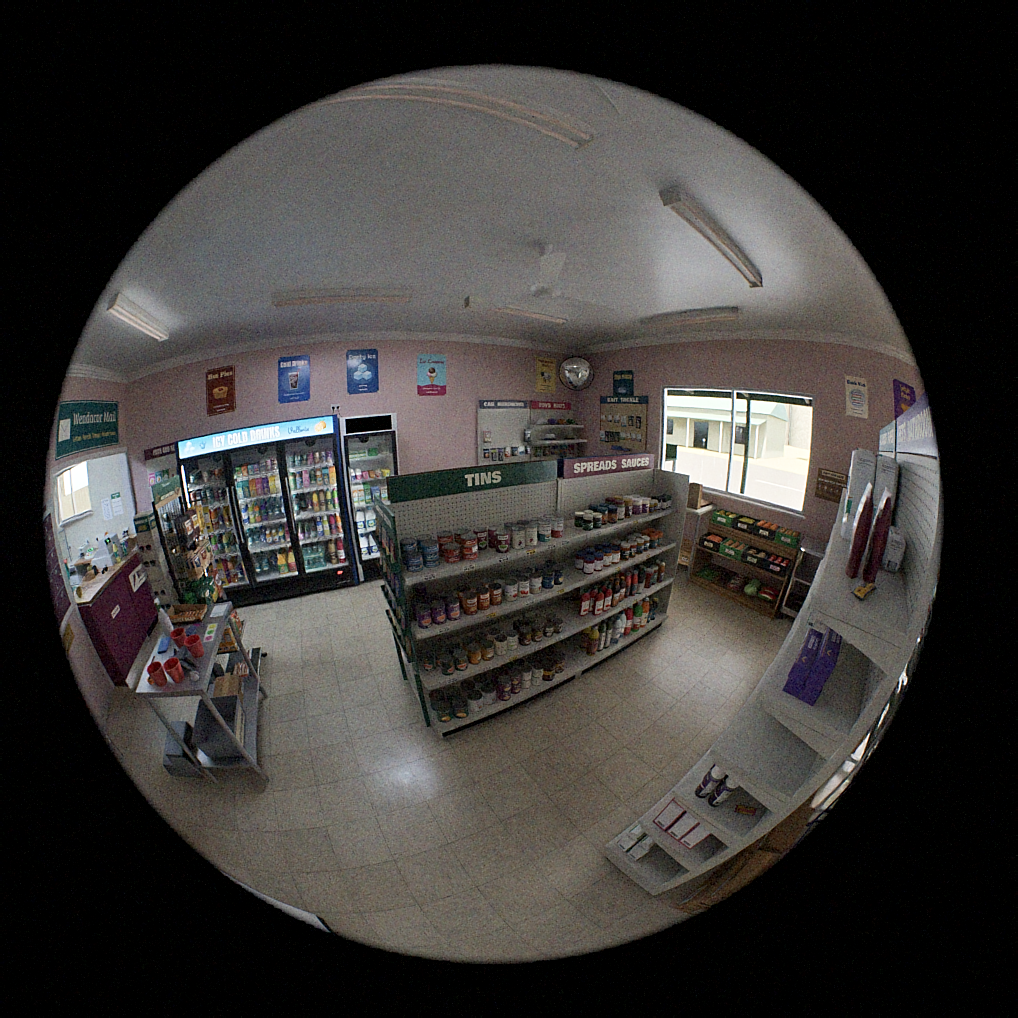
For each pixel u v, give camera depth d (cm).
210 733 121.5
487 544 191.4
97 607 122.3
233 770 117.5
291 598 336.5
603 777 141.8
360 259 170.6
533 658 214.3
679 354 360.5
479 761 160.4
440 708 175.6
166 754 85.0
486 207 125.3
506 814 124.3
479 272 216.7
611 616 245.2
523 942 42.9
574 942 37.5
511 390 487.1
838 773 63.7
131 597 191.3
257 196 69.9
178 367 247.4
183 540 151.6
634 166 76.2
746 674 195.5
